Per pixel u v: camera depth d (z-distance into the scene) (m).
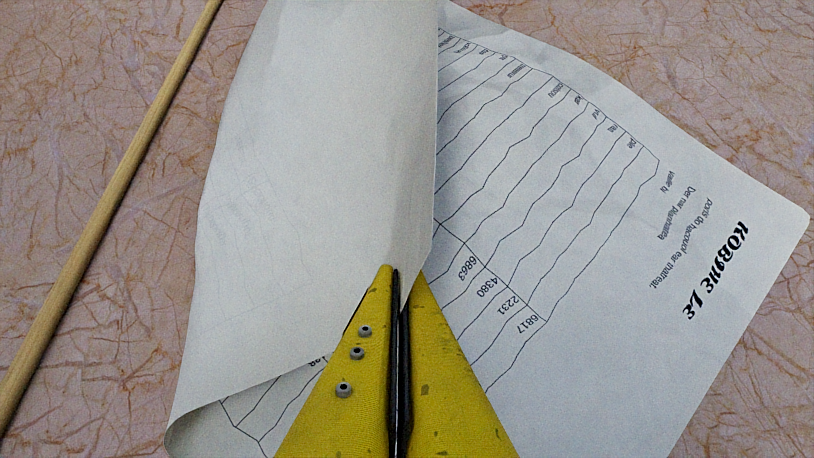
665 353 0.161
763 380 0.162
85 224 0.188
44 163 0.198
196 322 0.142
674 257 0.172
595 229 0.166
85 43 0.221
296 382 0.157
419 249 0.087
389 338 0.099
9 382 0.160
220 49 0.218
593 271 0.163
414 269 0.090
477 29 0.213
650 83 0.207
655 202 0.177
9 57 0.219
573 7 0.223
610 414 0.155
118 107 0.208
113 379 0.166
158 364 0.168
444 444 0.075
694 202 0.182
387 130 0.123
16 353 0.170
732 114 0.201
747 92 0.204
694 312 0.167
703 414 0.159
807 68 0.208
